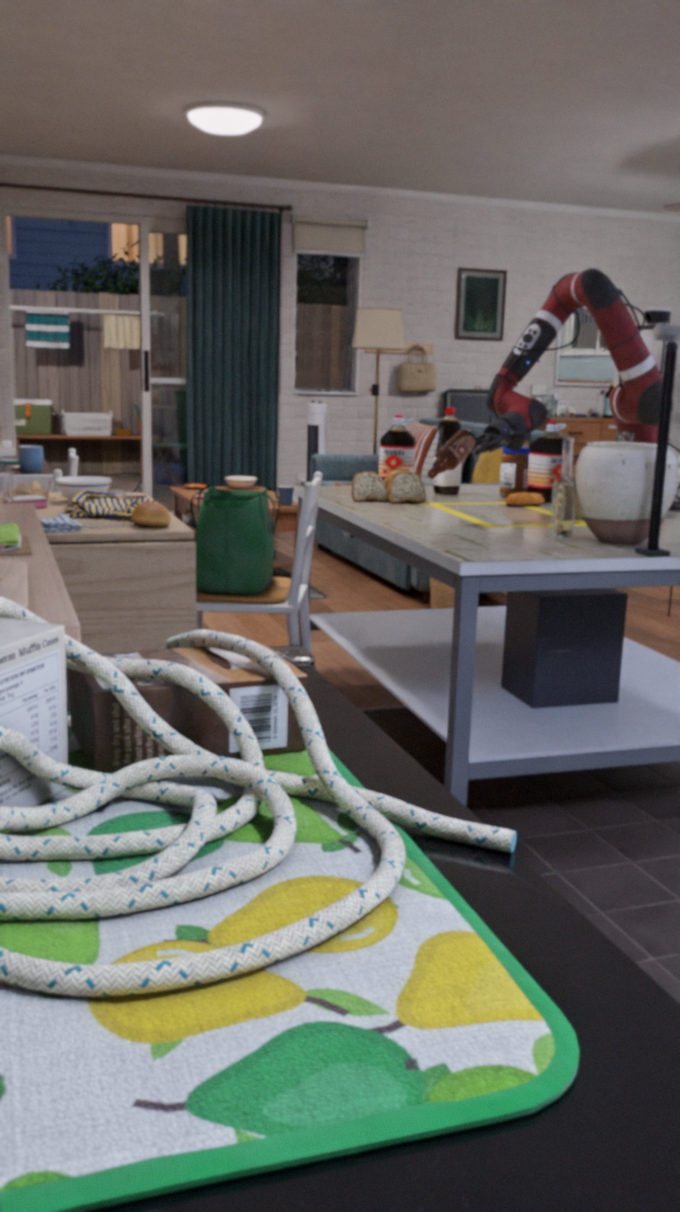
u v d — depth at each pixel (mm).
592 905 2285
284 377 7606
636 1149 303
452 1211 279
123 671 560
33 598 1079
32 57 4532
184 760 518
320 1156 294
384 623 3792
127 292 11274
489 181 7113
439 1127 305
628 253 8276
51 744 515
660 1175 293
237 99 5139
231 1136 297
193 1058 329
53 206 6865
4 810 455
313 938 388
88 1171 283
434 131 5694
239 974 376
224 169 6960
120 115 5539
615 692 2932
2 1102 307
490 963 388
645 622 4964
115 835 460
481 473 5581
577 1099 323
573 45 4153
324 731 647
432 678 3124
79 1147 290
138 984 356
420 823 501
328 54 4365
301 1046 336
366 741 631
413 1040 340
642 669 3288
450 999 363
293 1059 329
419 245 7716
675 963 2065
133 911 412
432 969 381
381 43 4199
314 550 6685
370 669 3200
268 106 5258
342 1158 296
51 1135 294
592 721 2775
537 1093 319
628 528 2629
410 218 7650
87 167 6854
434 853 486
